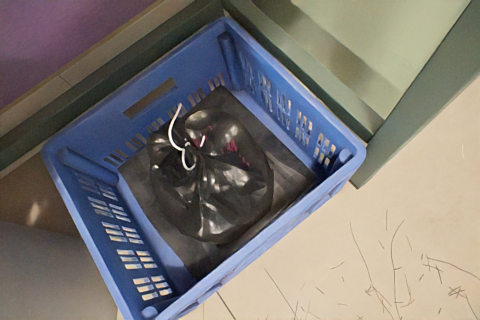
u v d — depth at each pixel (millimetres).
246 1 426
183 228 412
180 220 421
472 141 474
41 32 446
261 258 465
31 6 413
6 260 300
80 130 403
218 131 456
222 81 584
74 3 444
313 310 430
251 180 416
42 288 326
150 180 449
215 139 453
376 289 427
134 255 407
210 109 467
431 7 291
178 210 432
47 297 328
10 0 394
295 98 379
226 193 420
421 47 330
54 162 385
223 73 506
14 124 525
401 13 323
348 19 398
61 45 479
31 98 508
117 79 434
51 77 506
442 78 205
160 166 423
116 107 412
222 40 426
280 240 469
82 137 415
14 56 448
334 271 443
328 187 317
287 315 433
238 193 411
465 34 172
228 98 494
